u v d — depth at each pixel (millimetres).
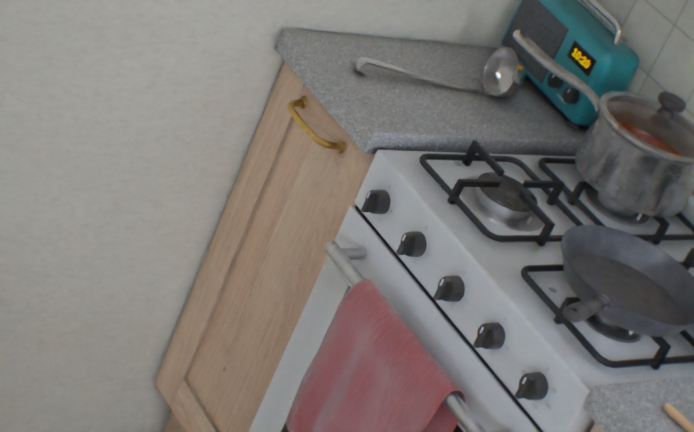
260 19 2611
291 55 2610
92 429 3012
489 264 2280
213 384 2855
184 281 2894
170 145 2679
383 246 2425
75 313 2804
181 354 2925
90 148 2595
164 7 2498
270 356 2703
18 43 2401
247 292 2772
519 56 2692
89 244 2722
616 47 2687
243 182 2770
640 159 2465
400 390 2275
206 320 2862
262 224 2738
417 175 2426
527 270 2273
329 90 2528
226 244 2811
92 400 2963
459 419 2195
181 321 2926
